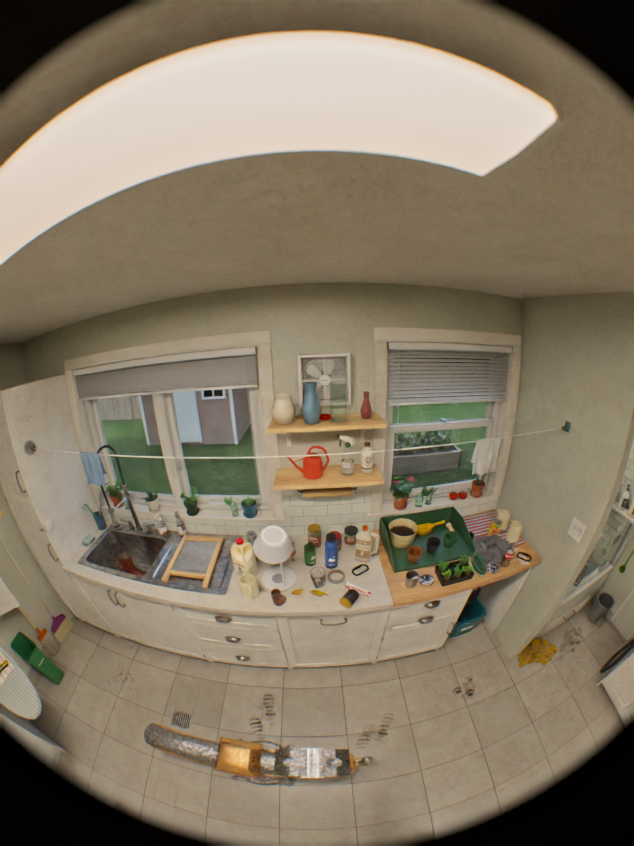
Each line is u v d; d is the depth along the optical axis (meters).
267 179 0.375
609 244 0.320
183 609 1.159
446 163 0.230
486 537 1.423
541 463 1.290
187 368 1.452
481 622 1.524
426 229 0.597
